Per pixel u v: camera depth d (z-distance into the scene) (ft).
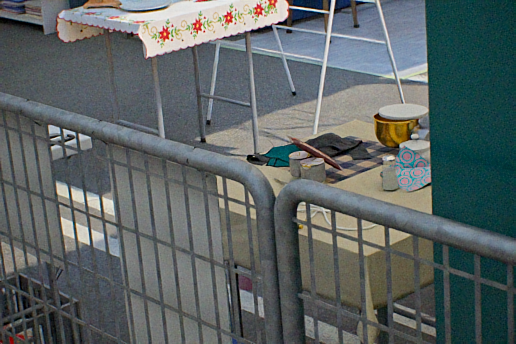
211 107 19.923
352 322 12.711
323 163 9.712
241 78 22.683
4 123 7.592
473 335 5.651
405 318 12.699
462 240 4.875
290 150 10.486
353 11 25.826
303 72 22.752
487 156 5.285
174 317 6.868
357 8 27.595
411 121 10.246
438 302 5.764
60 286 14.180
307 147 9.794
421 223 5.032
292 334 5.910
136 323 7.202
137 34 15.923
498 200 5.308
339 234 5.497
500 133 5.195
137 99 21.831
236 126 19.766
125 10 16.918
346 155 10.470
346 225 8.943
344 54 23.800
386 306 9.031
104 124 6.711
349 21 26.629
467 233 4.863
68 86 23.112
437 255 5.682
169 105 21.285
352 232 8.805
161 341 7.046
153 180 6.640
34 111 7.190
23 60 25.500
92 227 15.922
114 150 6.853
